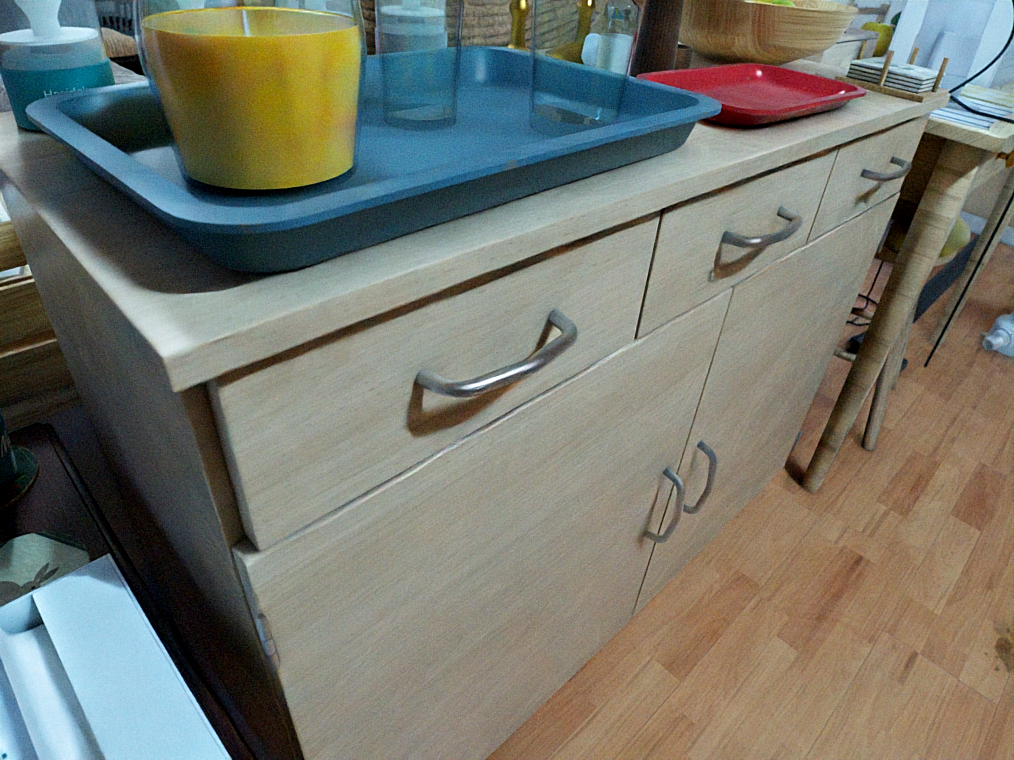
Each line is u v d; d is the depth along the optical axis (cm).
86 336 43.3
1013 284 226.8
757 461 107.7
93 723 32.0
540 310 41.7
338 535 37.7
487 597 56.6
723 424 83.0
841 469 138.8
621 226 43.8
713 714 93.1
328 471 34.6
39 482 53.8
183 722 32.5
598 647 91.5
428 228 34.5
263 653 40.9
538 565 61.3
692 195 46.4
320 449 33.4
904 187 99.4
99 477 71.6
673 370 62.3
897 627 107.0
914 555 120.2
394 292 30.4
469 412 41.4
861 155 73.0
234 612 41.8
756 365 81.3
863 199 81.6
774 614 107.8
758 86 74.1
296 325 27.3
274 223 25.3
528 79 59.8
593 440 56.7
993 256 247.1
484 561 52.8
